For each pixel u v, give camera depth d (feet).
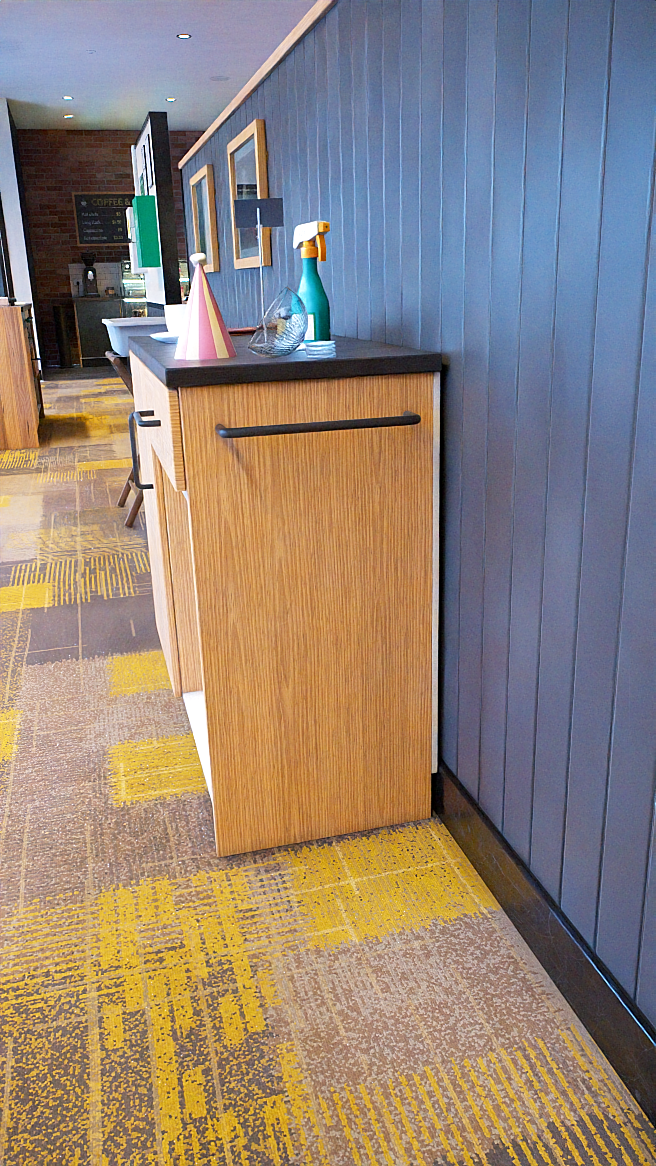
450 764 5.690
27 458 18.961
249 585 5.092
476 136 4.358
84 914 5.105
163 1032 4.281
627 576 3.529
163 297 20.205
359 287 6.393
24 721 7.411
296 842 5.687
